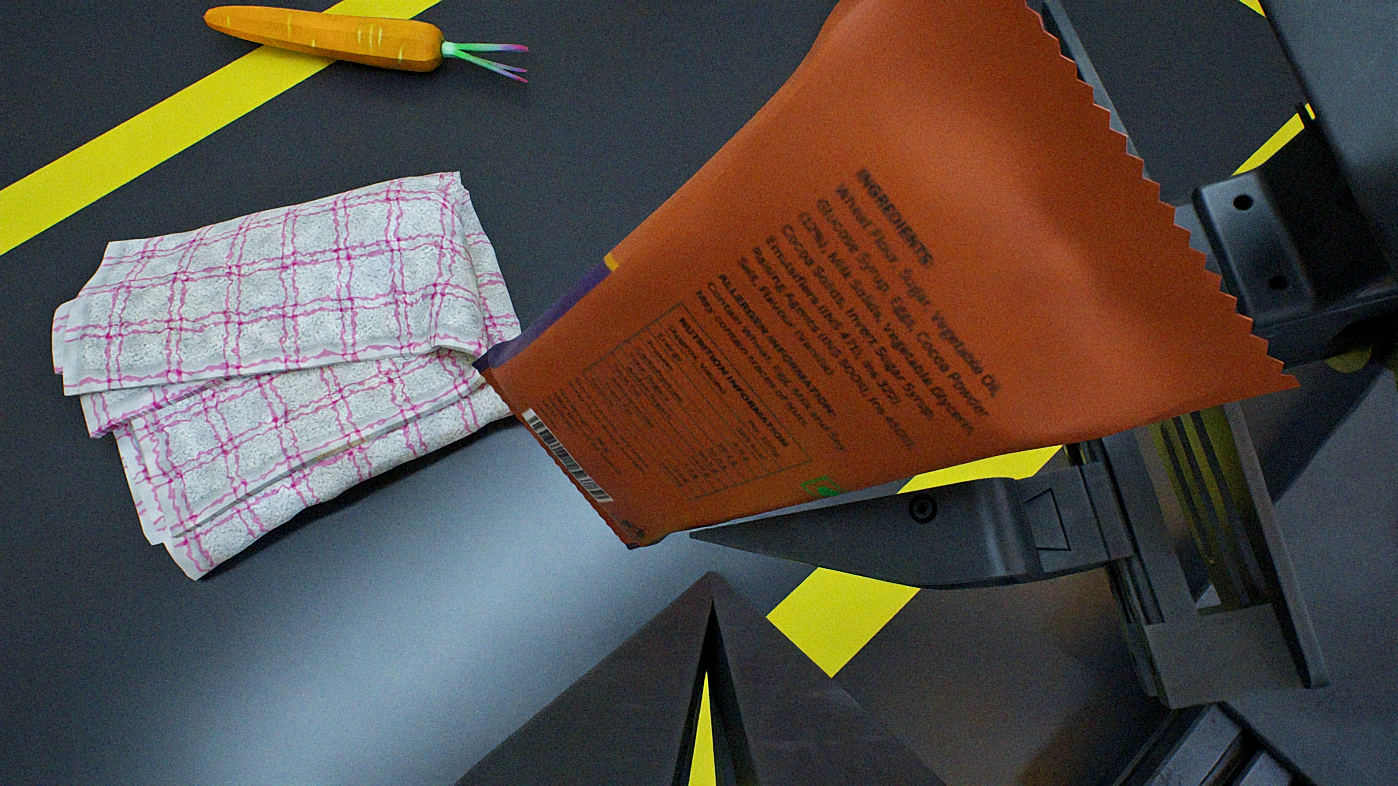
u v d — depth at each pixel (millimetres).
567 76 519
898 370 135
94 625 385
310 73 514
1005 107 113
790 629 395
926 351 131
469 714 376
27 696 372
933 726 380
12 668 376
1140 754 364
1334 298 142
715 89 519
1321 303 144
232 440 399
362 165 489
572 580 400
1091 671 392
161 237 450
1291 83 538
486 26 533
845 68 117
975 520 167
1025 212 118
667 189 489
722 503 193
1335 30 91
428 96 510
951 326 127
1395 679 350
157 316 411
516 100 511
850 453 154
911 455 146
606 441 207
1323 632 356
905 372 135
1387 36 88
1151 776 339
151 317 410
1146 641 161
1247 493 150
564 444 225
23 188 475
